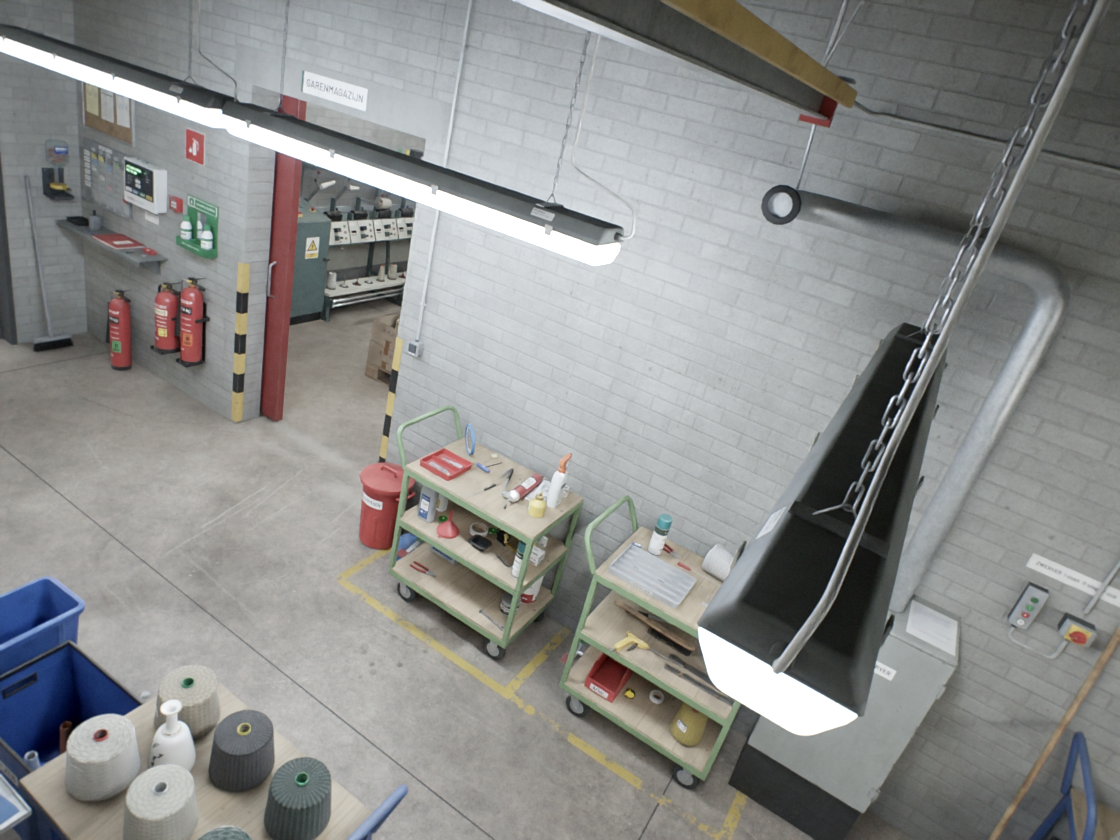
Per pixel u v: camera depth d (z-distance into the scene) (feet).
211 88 14.222
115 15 15.190
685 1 3.179
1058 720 9.108
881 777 9.296
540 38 10.375
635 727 10.462
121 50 15.382
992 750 9.636
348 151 7.359
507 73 10.791
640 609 11.236
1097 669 8.562
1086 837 7.711
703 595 10.137
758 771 10.375
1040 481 8.538
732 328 10.011
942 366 5.489
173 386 17.597
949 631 9.030
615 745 10.896
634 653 10.314
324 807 6.332
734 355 10.096
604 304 10.946
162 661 10.410
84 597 11.132
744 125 9.242
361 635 11.736
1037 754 9.346
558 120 10.560
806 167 8.990
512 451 12.615
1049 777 9.341
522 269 11.545
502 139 11.125
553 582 12.901
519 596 11.109
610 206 10.485
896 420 2.375
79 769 6.063
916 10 7.983
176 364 17.332
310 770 6.447
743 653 2.130
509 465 12.340
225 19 13.539
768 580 2.184
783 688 2.067
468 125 11.376
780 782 10.229
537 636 12.640
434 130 11.718
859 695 1.942
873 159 8.584
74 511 12.818
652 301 10.527
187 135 14.952
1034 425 8.423
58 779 6.366
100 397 16.399
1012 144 2.025
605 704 10.726
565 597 12.846
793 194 7.490
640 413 11.107
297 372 19.812
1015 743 9.456
